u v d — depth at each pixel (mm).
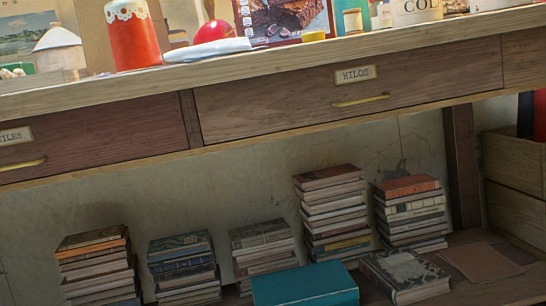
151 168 1574
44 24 1436
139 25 859
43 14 1430
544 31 1012
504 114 1755
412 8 954
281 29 991
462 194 1672
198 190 1615
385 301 1322
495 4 996
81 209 1561
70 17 1446
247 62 870
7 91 861
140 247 1618
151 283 1649
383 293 1365
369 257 1493
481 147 1765
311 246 1509
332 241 1504
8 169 846
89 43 999
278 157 1640
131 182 1572
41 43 1302
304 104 954
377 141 1691
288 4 978
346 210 1496
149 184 1583
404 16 967
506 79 1018
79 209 1560
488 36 993
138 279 1514
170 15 1494
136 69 866
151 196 1592
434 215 1548
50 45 1288
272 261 1479
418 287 1289
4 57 1434
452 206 1741
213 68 862
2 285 1564
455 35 927
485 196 1770
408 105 992
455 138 1627
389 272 1378
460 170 1653
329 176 1462
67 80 888
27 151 882
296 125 959
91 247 1381
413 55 973
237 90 926
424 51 975
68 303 1613
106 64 999
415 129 1707
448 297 1290
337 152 1673
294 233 1704
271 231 1466
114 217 1584
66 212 1554
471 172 1662
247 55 867
